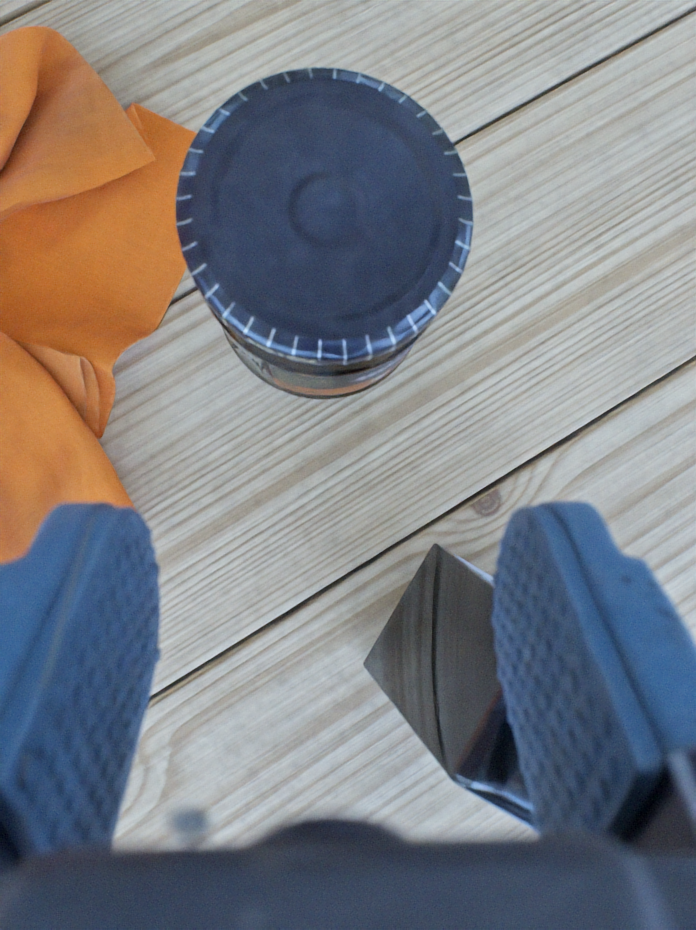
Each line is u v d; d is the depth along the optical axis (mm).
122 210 273
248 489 274
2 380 235
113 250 273
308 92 182
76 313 267
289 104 182
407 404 281
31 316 263
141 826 265
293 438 277
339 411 279
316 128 183
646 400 291
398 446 280
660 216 295
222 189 180
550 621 88
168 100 279
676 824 62
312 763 271
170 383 273
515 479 284
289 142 182
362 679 275
